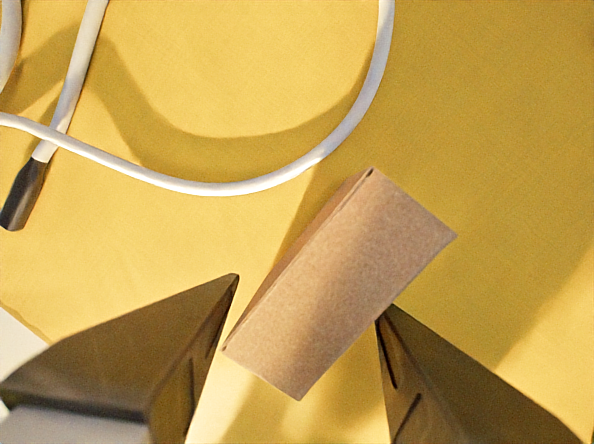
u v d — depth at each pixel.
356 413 0.155
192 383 0.064
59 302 0.165
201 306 0.074
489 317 0.139
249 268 0.149
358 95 0.130
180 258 0.152
